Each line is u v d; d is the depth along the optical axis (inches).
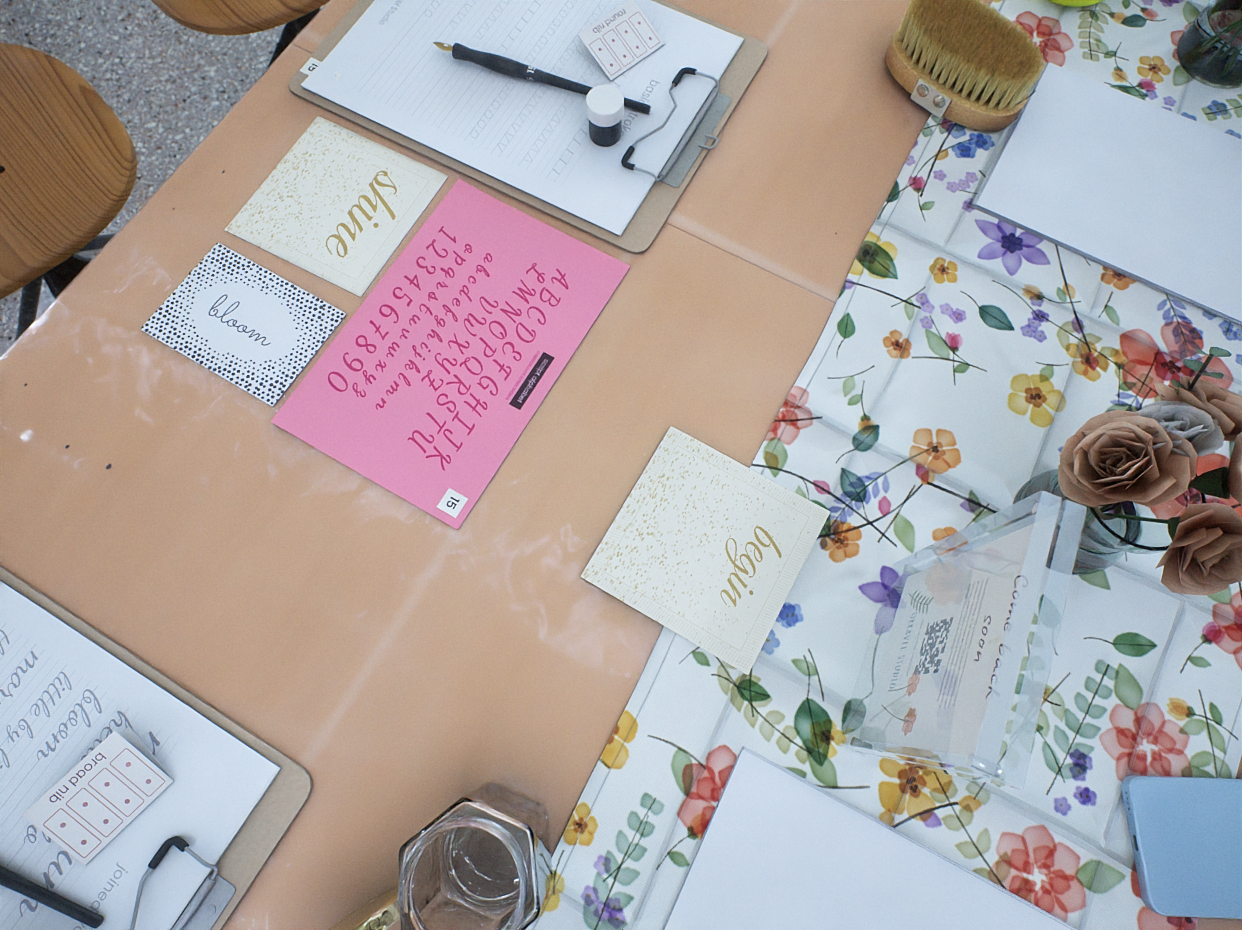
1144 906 17.00
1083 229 22.51
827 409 20.79
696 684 18.41
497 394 20.85
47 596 19.01
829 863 17.05
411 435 20.43
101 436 20.39
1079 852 17.35
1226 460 20.46
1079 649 18.81
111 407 20.66
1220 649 18.83
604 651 18.71
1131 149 23.47
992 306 21.92
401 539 19.56
